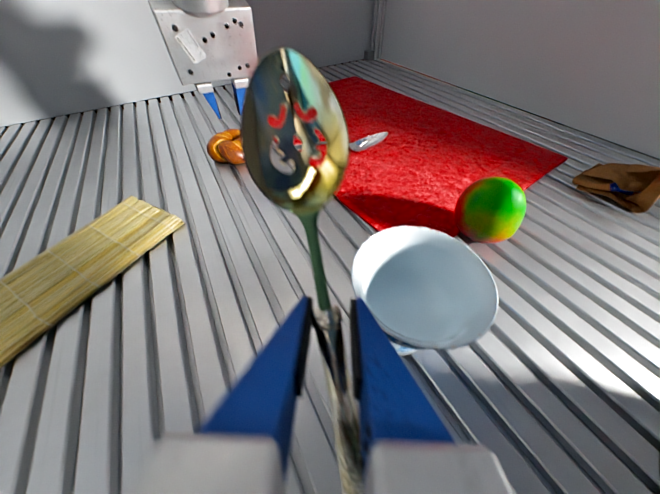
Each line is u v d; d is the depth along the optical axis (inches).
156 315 10.22
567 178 15.79
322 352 3.16
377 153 18.00
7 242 13.14
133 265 11.95
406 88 27.24
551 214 13.77
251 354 9.13
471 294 7.01
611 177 13.95
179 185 16.77
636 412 7.73
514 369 8.61
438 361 8.83
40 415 8.36
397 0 29.57
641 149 17.54
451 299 7.85
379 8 31.02
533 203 14.37
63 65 22.25
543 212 14.09
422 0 26.95
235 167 17.54
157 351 9.32
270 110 4.35
